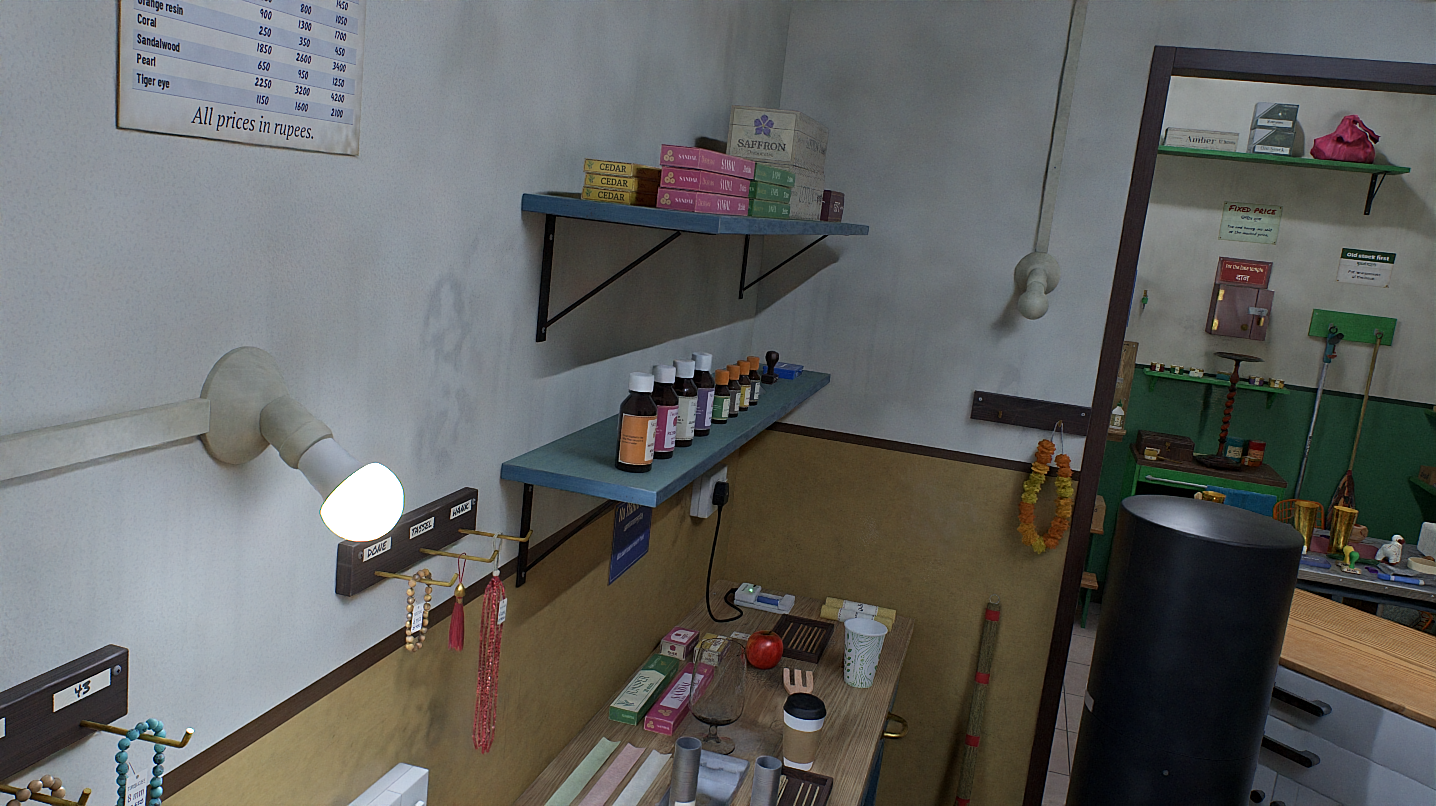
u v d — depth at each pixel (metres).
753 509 2.525
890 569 2.455
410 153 1.027
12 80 0.624
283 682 0.963
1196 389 5.024
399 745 1.182
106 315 0.714
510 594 1.403
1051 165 2.231
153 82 0.718
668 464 1.398
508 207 1.233
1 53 0.615
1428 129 4.628
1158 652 1.974
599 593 1.734
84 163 0.680
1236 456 4.938
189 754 0.858
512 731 1.479
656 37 1.598
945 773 2.487
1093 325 2.264
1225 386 4.988
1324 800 2.516
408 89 1.007
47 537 0.697
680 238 1.852
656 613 2.063
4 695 0.674
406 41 0.992
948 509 2.400
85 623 0.737
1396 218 4.707
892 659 2.158
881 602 2.472
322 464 0.821
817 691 1.976
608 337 1.598
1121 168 2.207
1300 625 2.842
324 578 0.998
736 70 2.019
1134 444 5.099
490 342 1.242
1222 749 1.968
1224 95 4.822
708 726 1.799
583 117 1.393
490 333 1.238
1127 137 2.196
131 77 0.701
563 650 1.618
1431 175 4.649
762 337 2.461
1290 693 2.546
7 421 0.656
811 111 2.360
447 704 1.278
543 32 1.250
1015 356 2.315
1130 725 2.018
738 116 1.759
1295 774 2.571
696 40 1.773
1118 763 2.039
